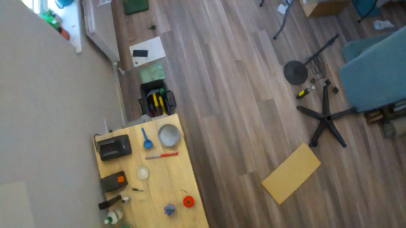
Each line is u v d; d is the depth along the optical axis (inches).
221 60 78.30
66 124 36.47
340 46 80.26
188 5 82.07
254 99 76.07
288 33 80.64
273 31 80.65
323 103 74.36
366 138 74.18
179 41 79.38
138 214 41.89
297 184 70.60
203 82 76.86
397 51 49.89
